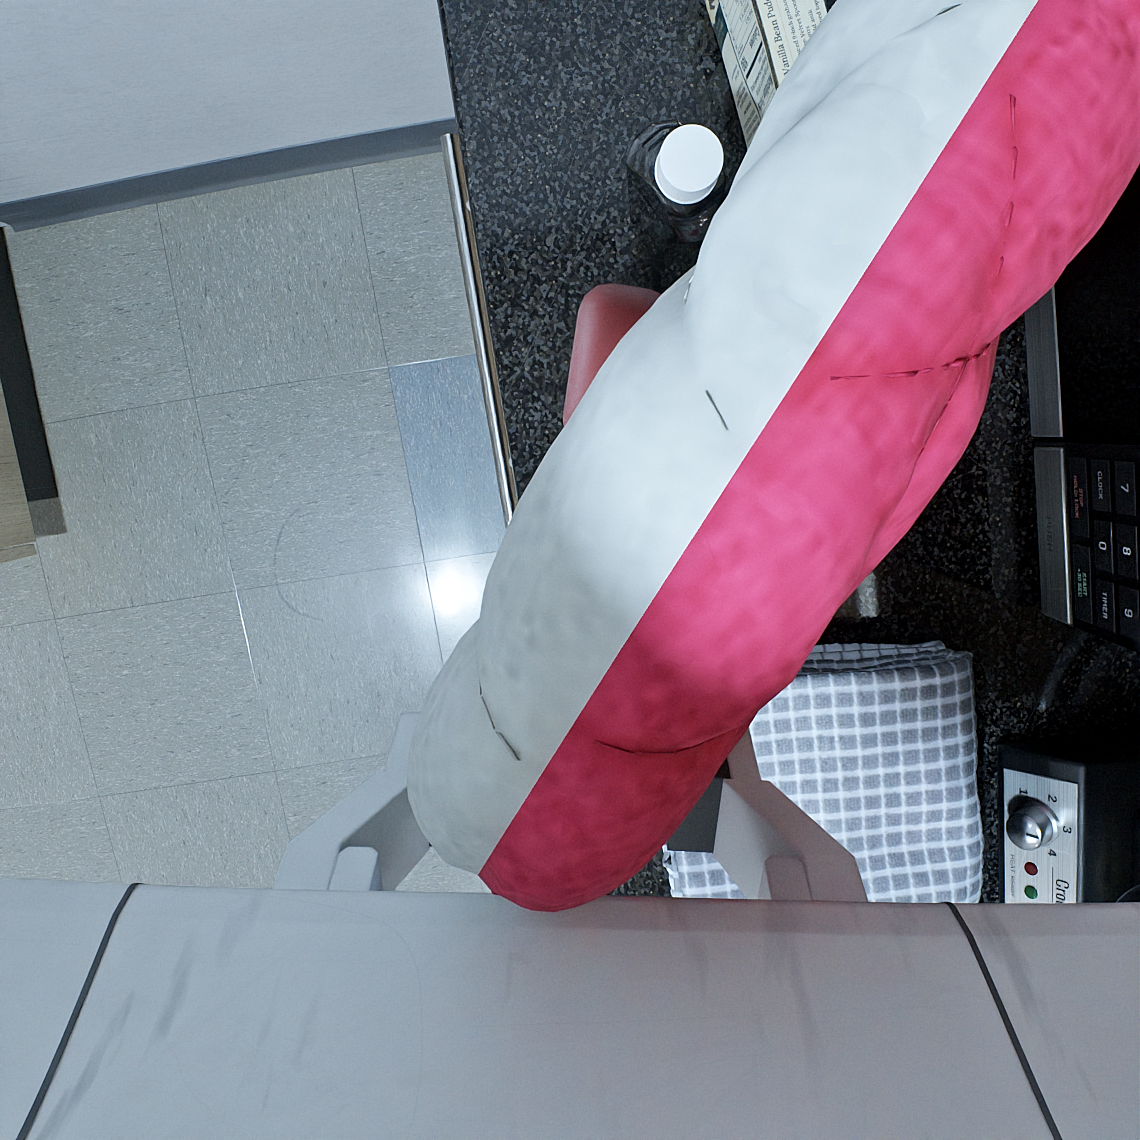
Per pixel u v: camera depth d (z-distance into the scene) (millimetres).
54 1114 94
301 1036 102
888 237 57
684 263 510
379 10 910
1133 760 508
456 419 1418
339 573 1459
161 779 1517
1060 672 550
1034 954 113
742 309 57
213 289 1385
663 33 490
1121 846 516
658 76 494
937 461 68
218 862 1541
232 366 1404
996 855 570
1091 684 552
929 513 534
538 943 113
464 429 1421
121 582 1461
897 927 116
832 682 483
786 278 57
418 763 81
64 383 1408
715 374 58
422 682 1490
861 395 56
